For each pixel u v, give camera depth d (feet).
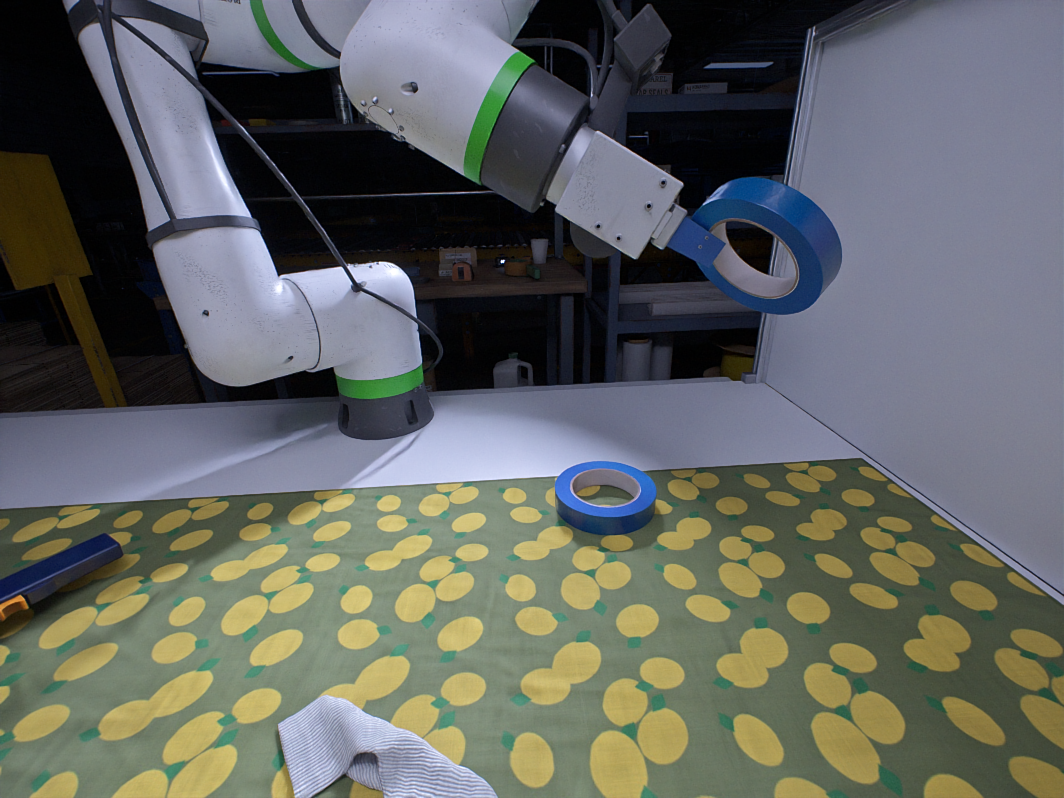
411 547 1.724
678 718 1.145
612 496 1.973
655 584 1.532
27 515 1.966
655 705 1.175
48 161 4.521
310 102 47.764
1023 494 1.550
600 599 1.482
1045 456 1.481
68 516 1.952
